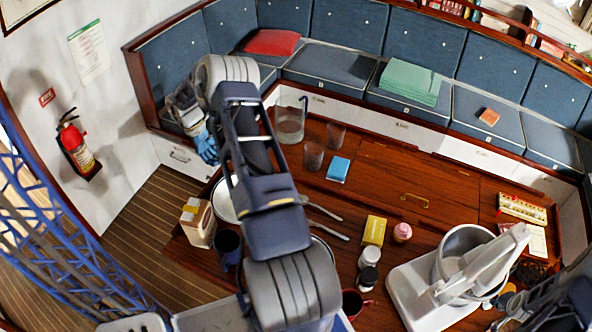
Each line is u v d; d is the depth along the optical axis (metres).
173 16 1.691
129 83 1.596
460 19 1.782
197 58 1.979
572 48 1.589
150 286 1.503
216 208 1.006
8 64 0.809
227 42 2.236
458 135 1.903
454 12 1.825
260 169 0.447
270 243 0.392
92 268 0.342
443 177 1.163
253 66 0.529
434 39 2.074
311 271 0.379
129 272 1.542
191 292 1.510
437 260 0.745
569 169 1.640
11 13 0.718
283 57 2.287
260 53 2.260
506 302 0.624
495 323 0.734
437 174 1.173
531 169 1.787
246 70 0.522
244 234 0.407
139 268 1.569
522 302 0.498
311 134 1.299
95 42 1.250
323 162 1.195
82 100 1.304
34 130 1.056
